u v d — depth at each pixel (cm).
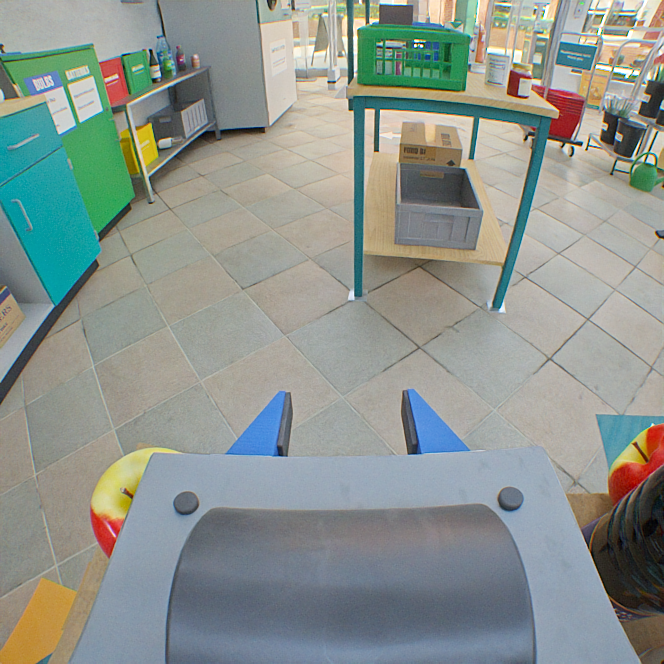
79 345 139.4
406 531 5.9
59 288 143.2
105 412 117.8
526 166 252.0
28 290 137.3
